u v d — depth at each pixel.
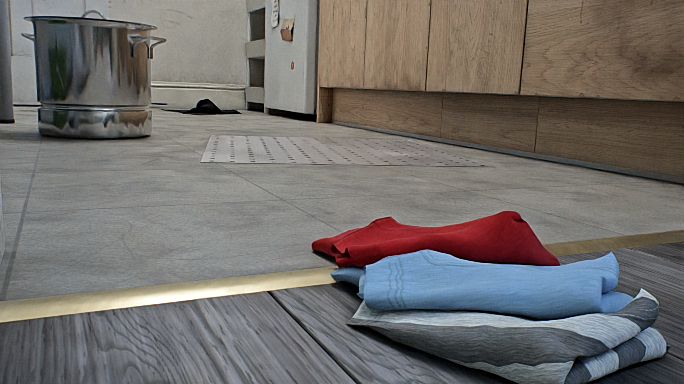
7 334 0.343
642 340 0.331
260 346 0.341
